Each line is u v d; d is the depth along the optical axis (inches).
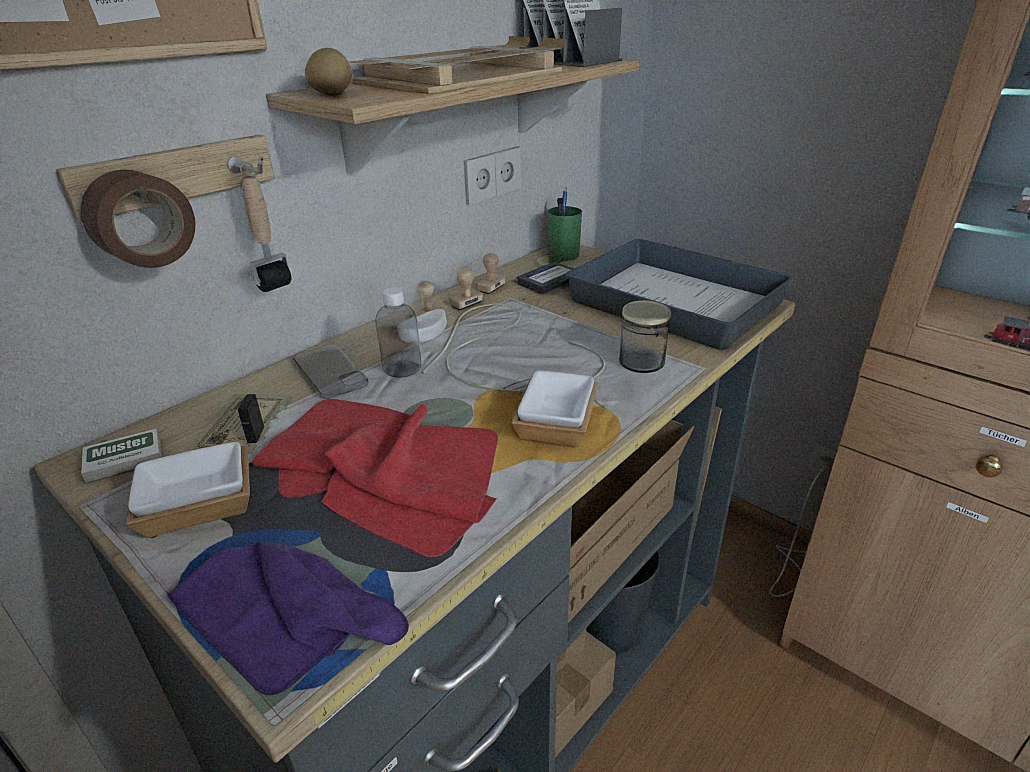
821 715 56.73
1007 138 46.82
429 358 41.89
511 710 32.44
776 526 74.65
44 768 39.39
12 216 29.67
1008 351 39.40
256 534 28.75
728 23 56.68
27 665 36.47
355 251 44.34
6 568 34.53
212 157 34.62
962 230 50.78
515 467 32.43
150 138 32.74
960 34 47.00
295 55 36.81
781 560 71.59
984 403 41.40
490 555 27.57
